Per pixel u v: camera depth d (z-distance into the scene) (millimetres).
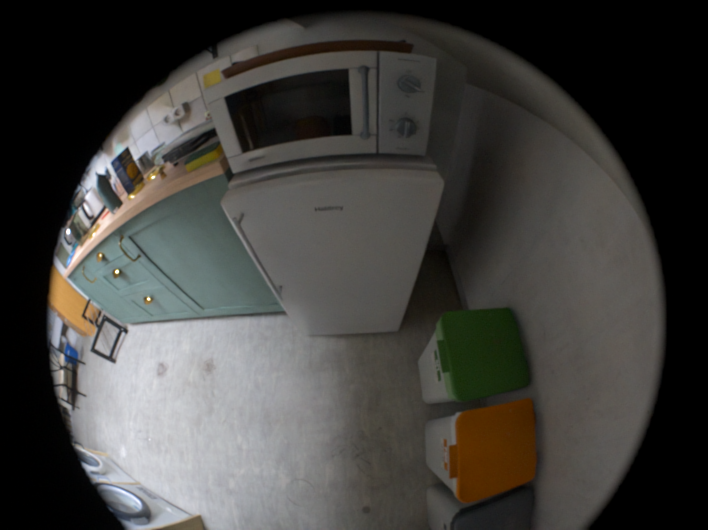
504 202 668
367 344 1113
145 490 653
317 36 256
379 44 164
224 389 1027
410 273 657
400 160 397
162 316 1058
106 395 951
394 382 1030
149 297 847
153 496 645
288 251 548
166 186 360
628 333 210
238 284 863
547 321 531
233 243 647
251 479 835
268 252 544
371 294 763
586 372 354
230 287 878
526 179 501
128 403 951
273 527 723
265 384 1040
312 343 1124
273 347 1121
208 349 1123
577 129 151
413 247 553
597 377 309
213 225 560
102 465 462
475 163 791
